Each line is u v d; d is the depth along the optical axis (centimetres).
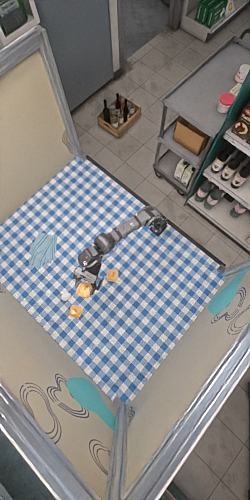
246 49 166.6
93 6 198.9
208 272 139.3
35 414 66.0
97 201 153.8
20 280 139.7
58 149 146.2
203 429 52.9
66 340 129.7
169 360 115.9
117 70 270.6
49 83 112.0
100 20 212.1
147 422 82.9
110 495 58.2
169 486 156.4
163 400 85.0
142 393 114.3
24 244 146.1
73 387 99.1
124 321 132.1
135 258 142.4
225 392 54.9
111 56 248.7
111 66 257.8
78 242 145.9
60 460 53.7
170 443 52.3
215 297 128.5
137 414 98.2
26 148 126.7
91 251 90.0
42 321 132.8
